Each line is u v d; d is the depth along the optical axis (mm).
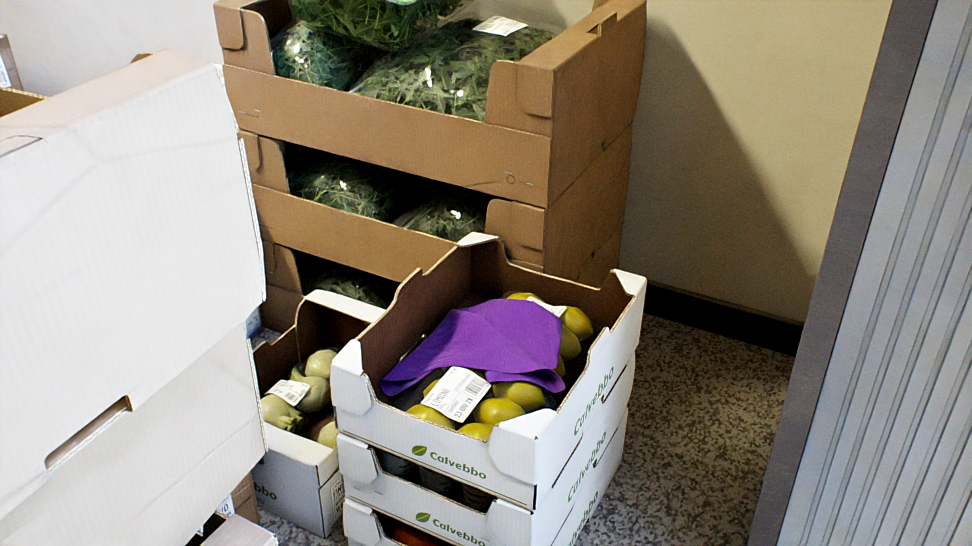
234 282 711
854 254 864
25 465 562
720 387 1596
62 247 552
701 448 1463
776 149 1508
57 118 549
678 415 1531
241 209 699
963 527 957
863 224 845
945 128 770
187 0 1985
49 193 534
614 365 1200
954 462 930
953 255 825
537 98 1187
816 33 1387
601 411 1199
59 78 2336
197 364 787
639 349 1688
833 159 1470
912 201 819
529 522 1037
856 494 1002
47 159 526
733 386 1599
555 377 1145
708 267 1683
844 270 877
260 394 1521
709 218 1631
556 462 1052
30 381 553
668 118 1573
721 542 1299
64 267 556
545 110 1190
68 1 2173
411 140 1326
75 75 2299
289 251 1589
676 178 1623
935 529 975
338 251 1519
